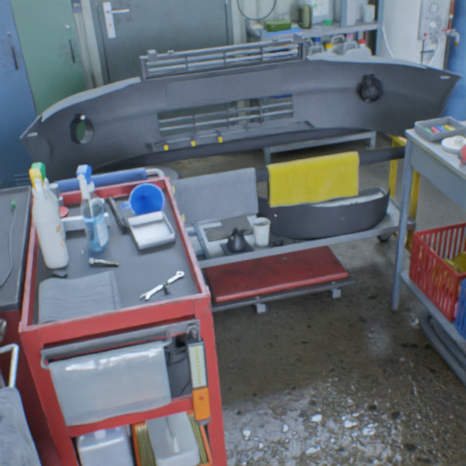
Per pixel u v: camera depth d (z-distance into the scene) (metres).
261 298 2.694
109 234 1.805
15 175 3.672
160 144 2.624
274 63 2.530
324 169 2.460
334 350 2.515
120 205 1.962
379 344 2.529
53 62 3.403
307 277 2.770
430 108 2.460
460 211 3.433
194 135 2.675
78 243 1.771
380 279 2.923
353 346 2.529
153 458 1.885
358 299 2.799
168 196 1.991
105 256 1.701
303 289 2.732
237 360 2.501
